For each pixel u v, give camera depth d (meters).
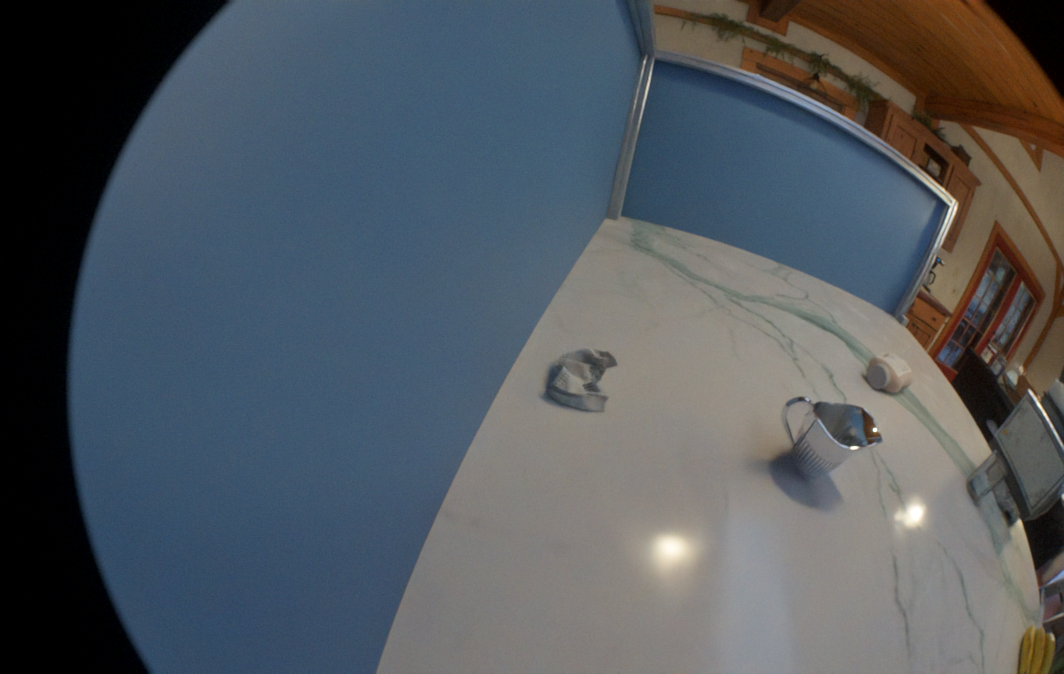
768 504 0.329
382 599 0.169
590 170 0.553
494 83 0.154
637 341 0.508
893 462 0.411
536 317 0.479
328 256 0.095
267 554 0.074
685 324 0.575
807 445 0.339
